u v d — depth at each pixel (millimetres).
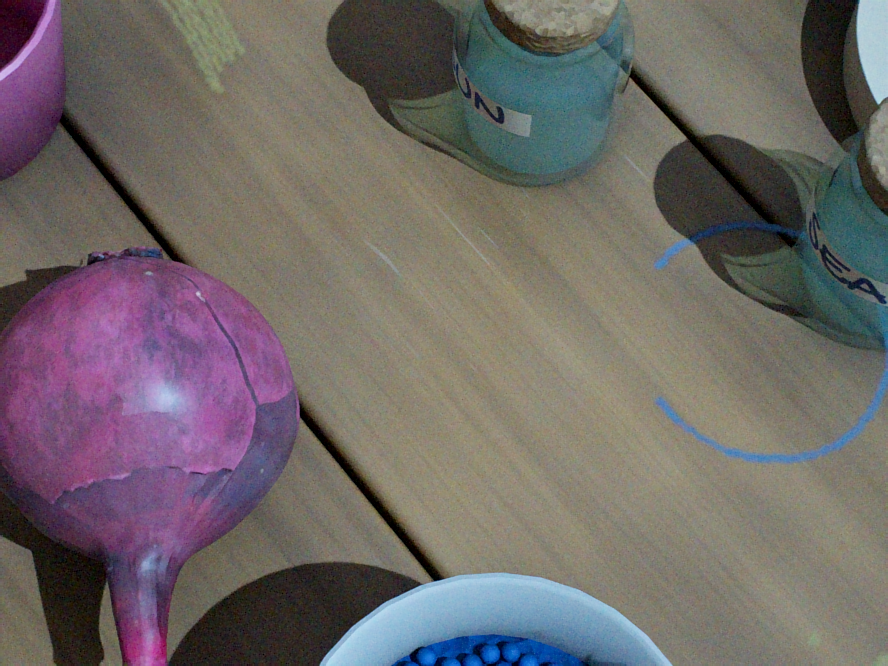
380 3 587
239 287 551
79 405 463
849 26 580
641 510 529
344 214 560
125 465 465
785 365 546
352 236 558
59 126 570
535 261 556
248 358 479
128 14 583
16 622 514
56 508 473
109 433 463
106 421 462
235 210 560
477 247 557
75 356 465
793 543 527
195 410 467
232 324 481
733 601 520
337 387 540
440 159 567
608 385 542
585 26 504
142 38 580
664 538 526
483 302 551
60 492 469
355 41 581
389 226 559
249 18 584
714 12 588
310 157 567
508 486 531
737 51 583
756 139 572
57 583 518
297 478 530
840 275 519
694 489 532
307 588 519
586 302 552
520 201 563
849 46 573
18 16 577
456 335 547
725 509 530
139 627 470
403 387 541
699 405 541
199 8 585
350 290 551
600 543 525
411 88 576
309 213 560
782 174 568
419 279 553
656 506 530
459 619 470
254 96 574
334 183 564
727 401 541
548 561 523
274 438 484
